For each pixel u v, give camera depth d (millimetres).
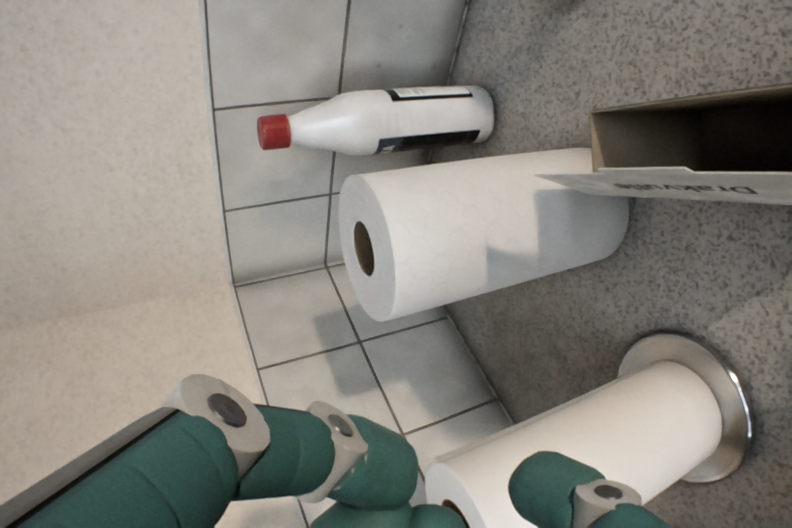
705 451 324
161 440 55
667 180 190
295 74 518
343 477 97
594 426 303
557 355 524
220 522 491
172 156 532
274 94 525
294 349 658
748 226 300
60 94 422
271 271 736
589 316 467
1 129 415
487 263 341
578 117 428
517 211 344
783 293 284
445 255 321
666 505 405
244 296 704
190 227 618
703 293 344
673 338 366
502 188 346
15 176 455
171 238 616
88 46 404
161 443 54
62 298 600
